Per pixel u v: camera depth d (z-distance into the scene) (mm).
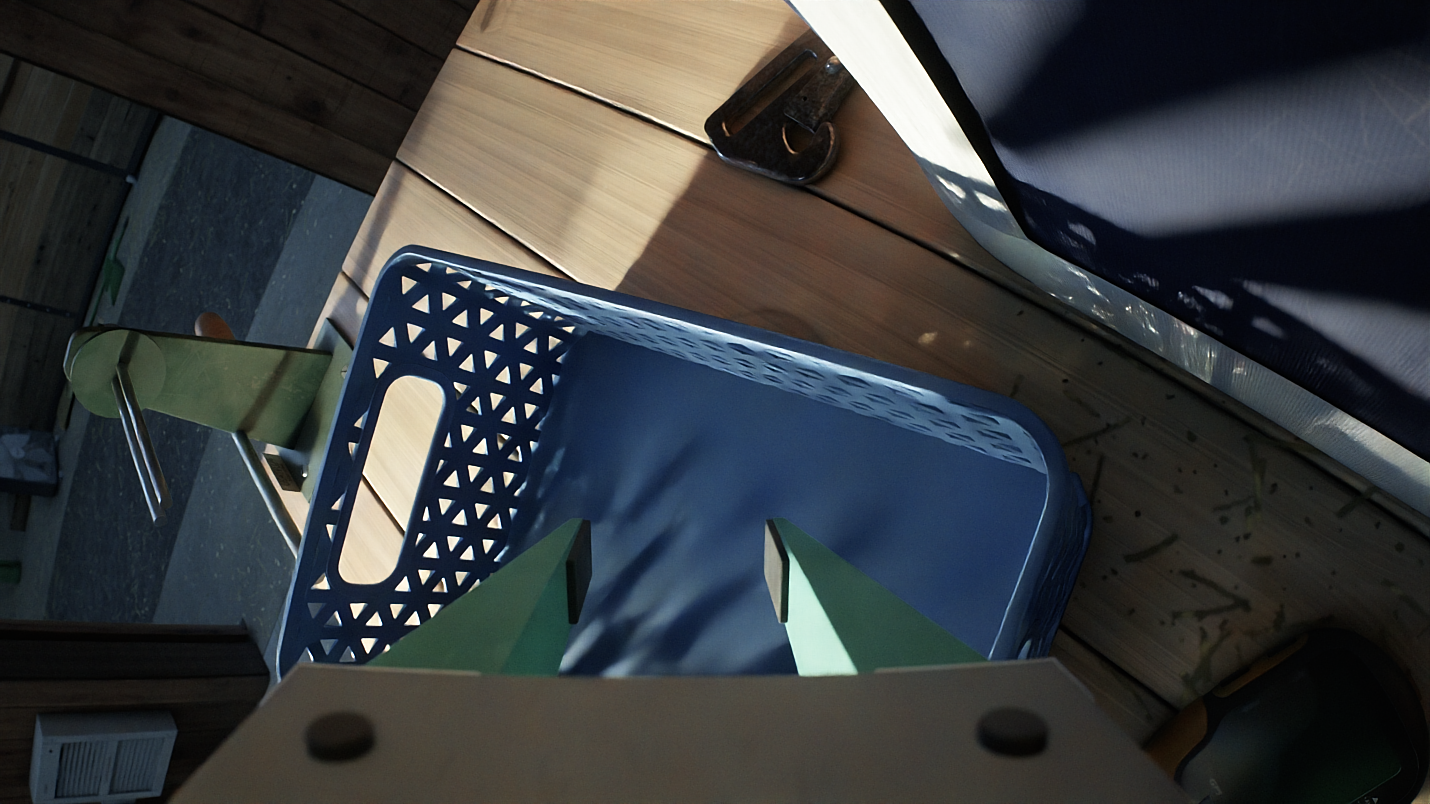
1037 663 77
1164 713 229
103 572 3356
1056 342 268
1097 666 244
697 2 390
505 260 441
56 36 1056
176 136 3686
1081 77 110
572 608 170
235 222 2869
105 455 3544
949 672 76
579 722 67
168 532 2835
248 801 51
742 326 204
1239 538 224
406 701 69
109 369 403
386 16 1497
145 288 3507
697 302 360
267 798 52
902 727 66
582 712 69
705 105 375
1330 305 121
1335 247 103
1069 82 114
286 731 62
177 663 1989
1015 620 155
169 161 3669
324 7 1396
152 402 446
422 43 1587
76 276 4114
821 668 130
